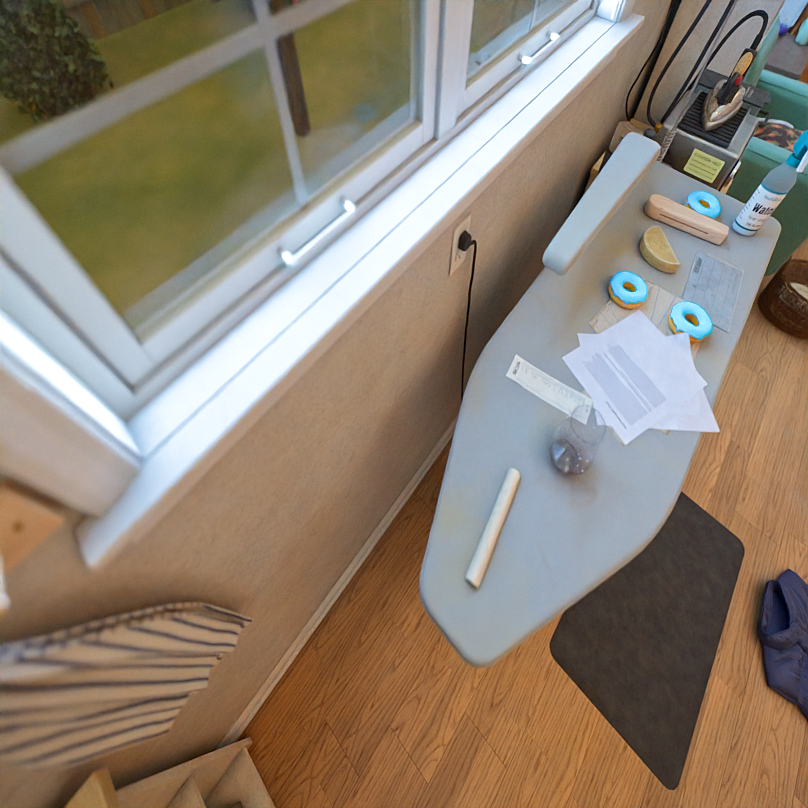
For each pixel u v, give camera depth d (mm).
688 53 1441
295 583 1101
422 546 1574
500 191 953
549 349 908
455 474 768
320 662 1392
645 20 1246
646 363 883
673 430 805
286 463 741
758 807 1194
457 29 643
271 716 1321
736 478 1686
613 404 834
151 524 508
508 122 813
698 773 1233
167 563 594
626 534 708
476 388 861
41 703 419
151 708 654
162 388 512
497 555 695
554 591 666
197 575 677
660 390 848
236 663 1026
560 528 715
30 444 339
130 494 445
